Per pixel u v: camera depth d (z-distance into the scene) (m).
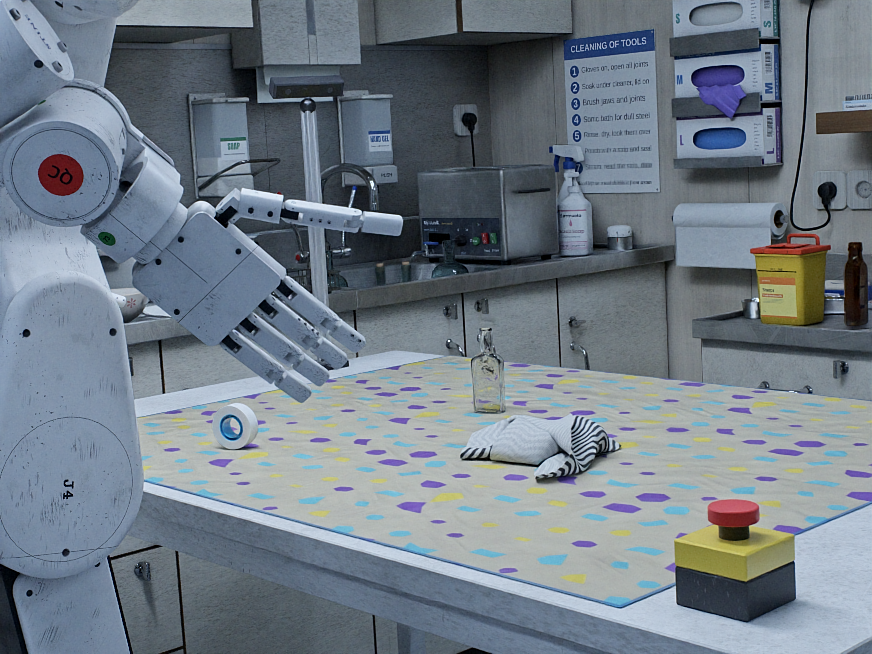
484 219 3.258
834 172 3.049
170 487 1.578
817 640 1.006
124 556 2.444
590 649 1.108
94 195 0.943
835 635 1.014
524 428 1.612
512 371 2.237
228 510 1.467
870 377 2.532
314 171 2.341
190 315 1.015
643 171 3.451
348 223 1.005
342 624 2.793
